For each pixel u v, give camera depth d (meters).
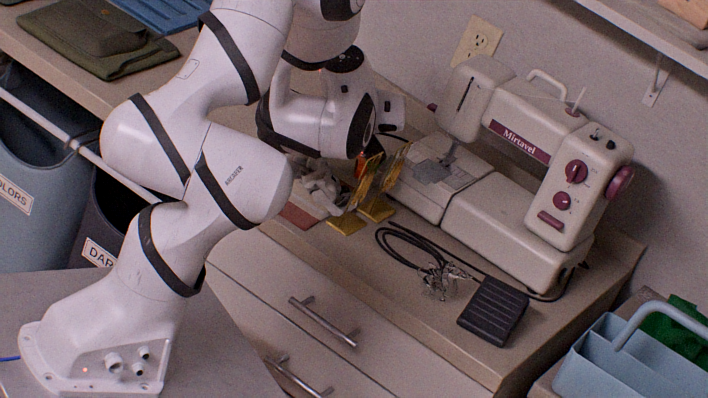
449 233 2.736
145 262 2.107
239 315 2.723
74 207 3.073
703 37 2.532
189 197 2.055
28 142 3.260
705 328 2.438
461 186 2.744
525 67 2.907
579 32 2.833
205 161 2.026
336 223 2.652
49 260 3.136
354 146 2.531
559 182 2.631
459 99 2.695
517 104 2.648
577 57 2.849
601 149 2.600
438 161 2.789
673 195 2.828
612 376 2.449
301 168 2.704
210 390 2.244
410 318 2.516
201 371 2.272
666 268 2.875
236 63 2.059
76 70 2.772
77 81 2.742
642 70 2.792
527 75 2.910
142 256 2.106
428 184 2.727
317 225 2.633
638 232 2.884
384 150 2.720
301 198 2.680
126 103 2.052
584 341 2.550
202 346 2.320
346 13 2.191
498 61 2.932
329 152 2.540
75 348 2.122
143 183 2.058
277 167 2.055
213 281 2.732
